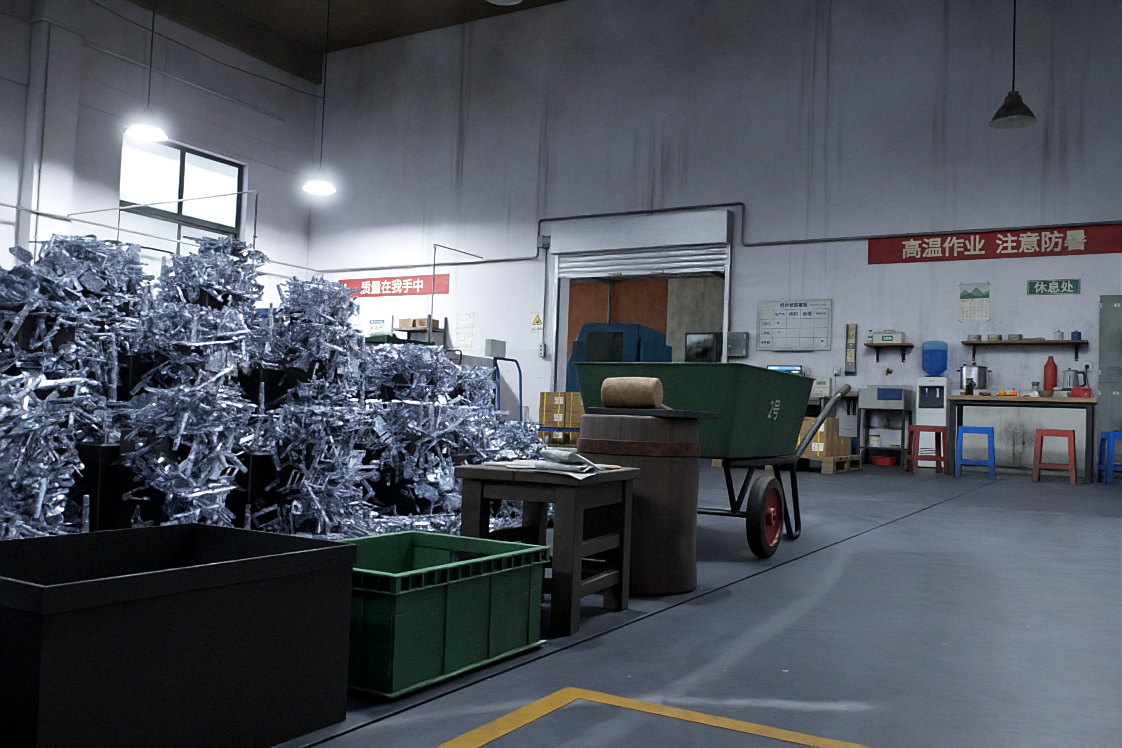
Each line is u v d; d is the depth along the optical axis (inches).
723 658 61.46
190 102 524.70
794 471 128.81
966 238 406.82
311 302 93.54
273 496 79.11
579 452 87.80
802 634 69.45
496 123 534.77
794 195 446.08
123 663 35.77
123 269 74.98
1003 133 401.72
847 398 423.78
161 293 93.44
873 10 431.97
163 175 517.63
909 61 422.78
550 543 114.55
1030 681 58.44
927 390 400.34
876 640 68.35
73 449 63.78
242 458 77.22
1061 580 100.07
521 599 60.62
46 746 33.17
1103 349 363.09
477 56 544.00
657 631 68.67
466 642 55.46
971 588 92.82
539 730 45.95
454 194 547.06
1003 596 88.88
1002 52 403.54
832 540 128.40
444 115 553.82
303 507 74.98
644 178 486.14
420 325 537.78
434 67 559.50
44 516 56.07
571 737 45.12
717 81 468.69
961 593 89.71
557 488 67.27
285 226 586.74
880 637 69.39
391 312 566.14
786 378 118.69
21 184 443.35
